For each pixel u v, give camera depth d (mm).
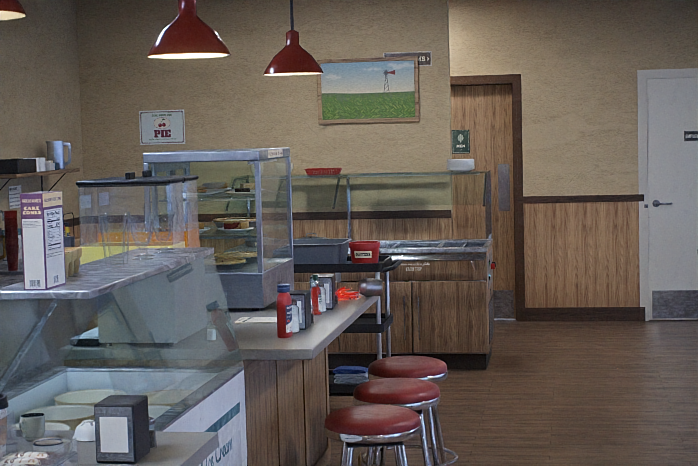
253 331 5266
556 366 9417
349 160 10075
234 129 10201
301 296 5248
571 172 11441
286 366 5601
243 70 10153
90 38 10329
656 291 11404
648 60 11262
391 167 10027
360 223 10099
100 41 10318
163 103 10275
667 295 11392
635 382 8761
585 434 7343
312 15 10033
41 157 9605
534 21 11390
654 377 8913
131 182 4911
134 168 10354
